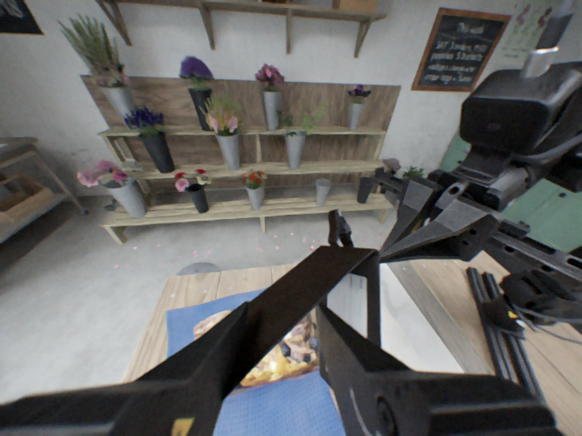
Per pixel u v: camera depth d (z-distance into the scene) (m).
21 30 1.376
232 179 2.399
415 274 0.535
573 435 0.302
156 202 2.205
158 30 1.488
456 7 1.666
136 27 1.460
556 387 0.349
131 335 1.139
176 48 1.569
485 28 1.787
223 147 1.579
